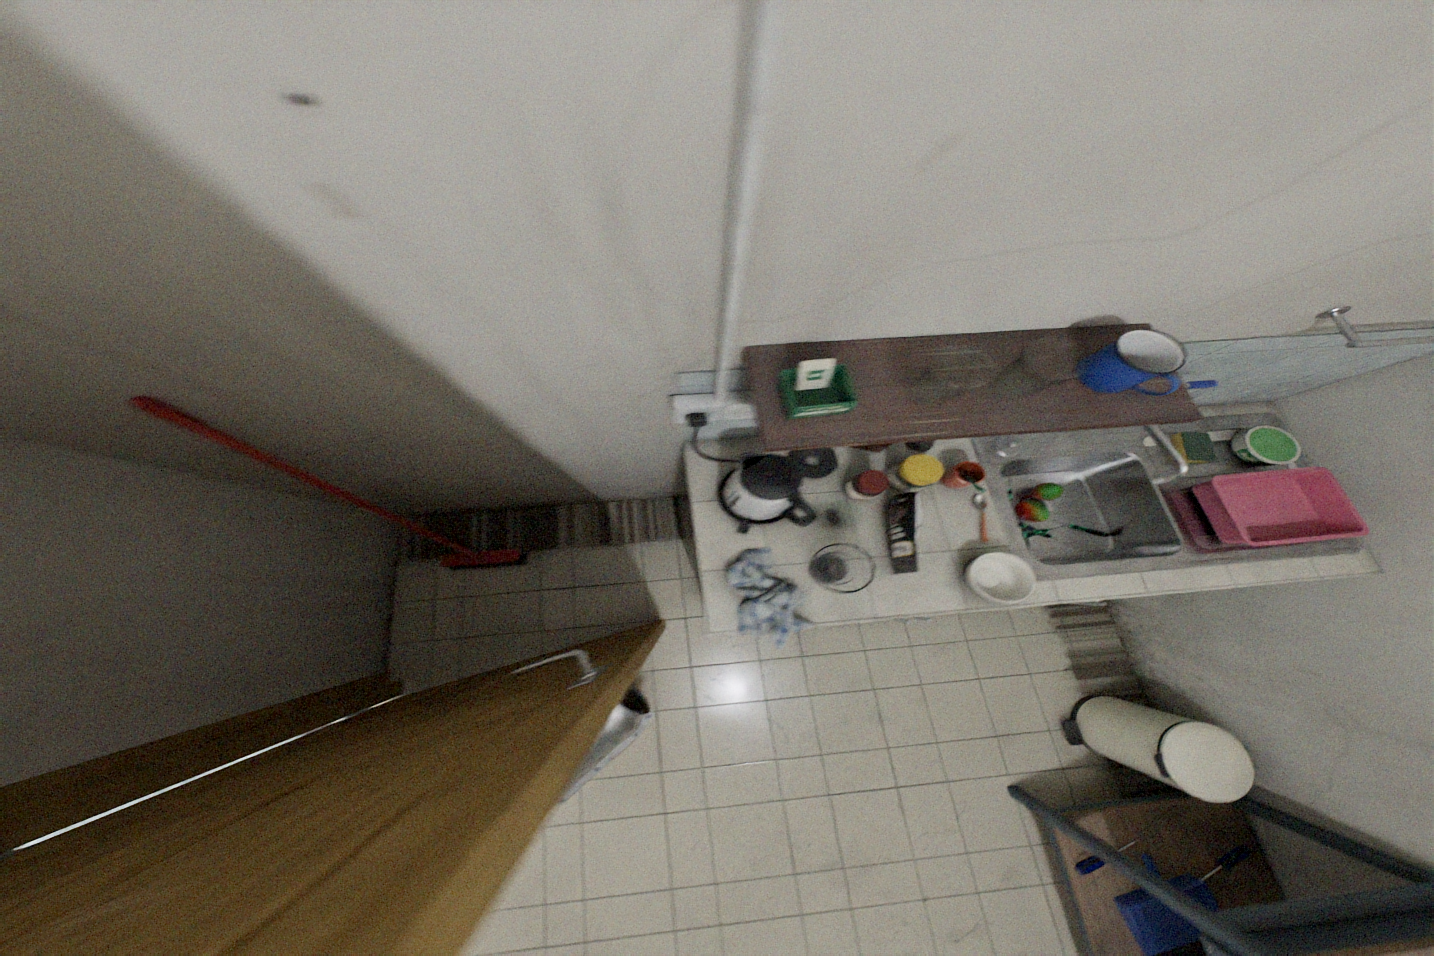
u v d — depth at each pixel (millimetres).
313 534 1522
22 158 357
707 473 1186
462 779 442
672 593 1920
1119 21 326
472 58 316
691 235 496
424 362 714
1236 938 985
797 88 353
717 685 1802
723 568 1102
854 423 698
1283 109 406
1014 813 1680
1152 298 706
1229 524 1120
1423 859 1143
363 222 443
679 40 315
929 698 1806
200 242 451
